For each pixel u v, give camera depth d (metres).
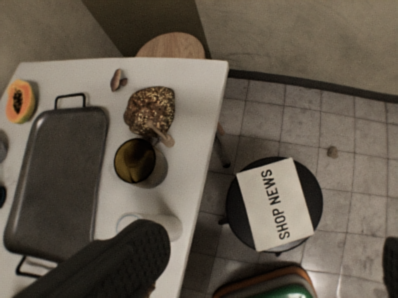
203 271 1.062
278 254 0.919
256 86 1.313
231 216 0.698
